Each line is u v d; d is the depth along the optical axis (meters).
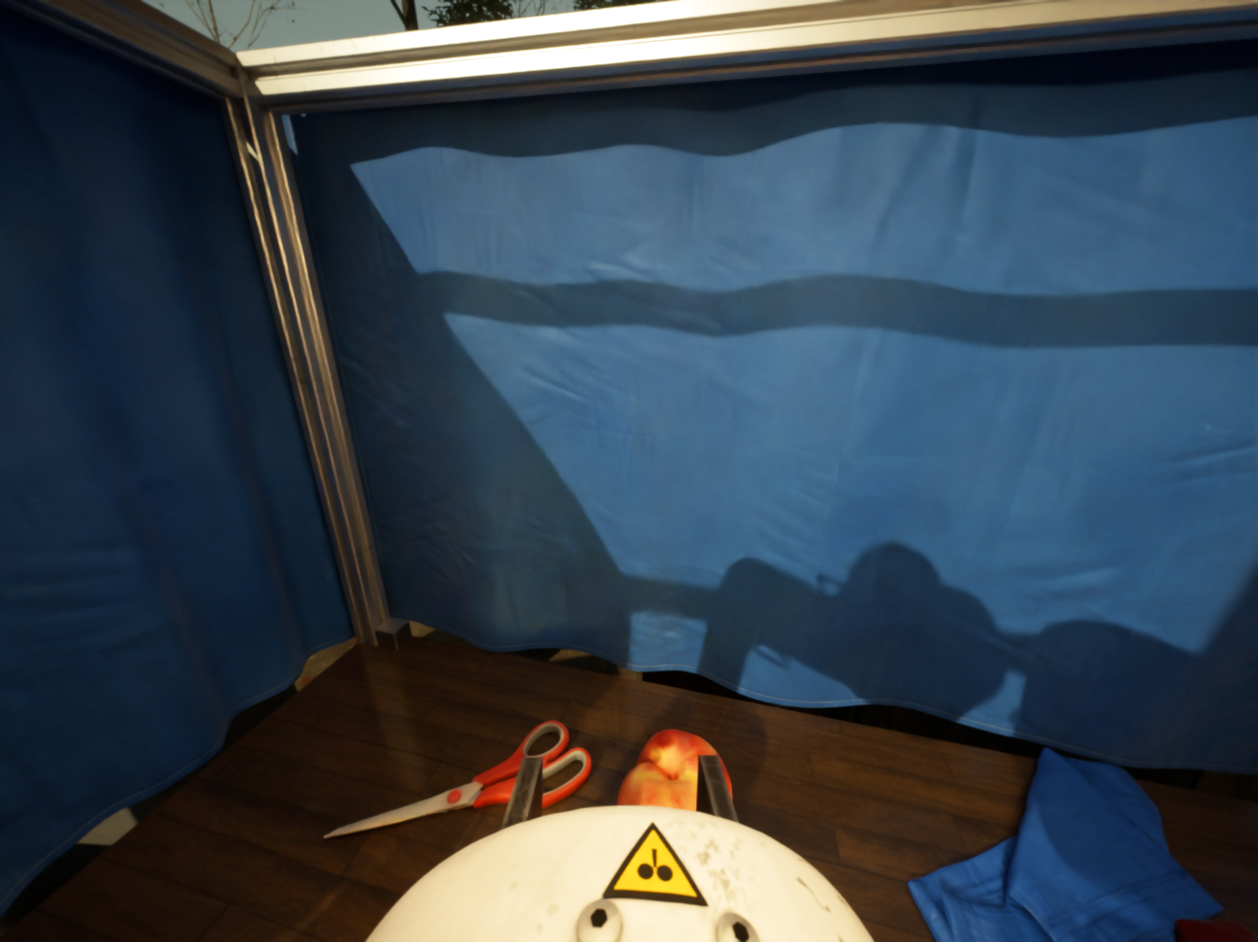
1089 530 0.352
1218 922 0.285
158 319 0.333
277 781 0.370
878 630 0.429
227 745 0.869
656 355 0.379
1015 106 0.278
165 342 0.339
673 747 0.328
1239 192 0.267
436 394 0.431
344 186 0.391
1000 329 0.325
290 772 0.378
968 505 0.375
